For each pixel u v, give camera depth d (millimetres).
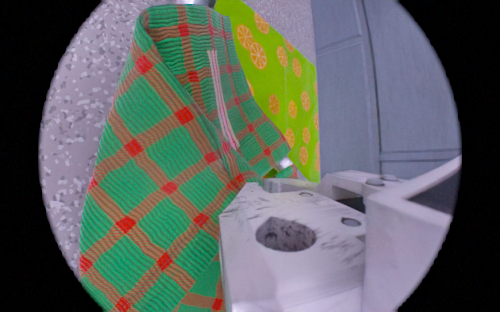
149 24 84
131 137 81
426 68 226
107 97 95
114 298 72
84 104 86
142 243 87
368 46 284
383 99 270
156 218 94
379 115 274
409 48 240
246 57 185
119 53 99
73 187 82
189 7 100
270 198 56
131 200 88
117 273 77
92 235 76
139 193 89
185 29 101
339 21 311
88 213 77
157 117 82
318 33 339
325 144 332
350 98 303
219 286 111
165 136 86
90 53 87
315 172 312
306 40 309
